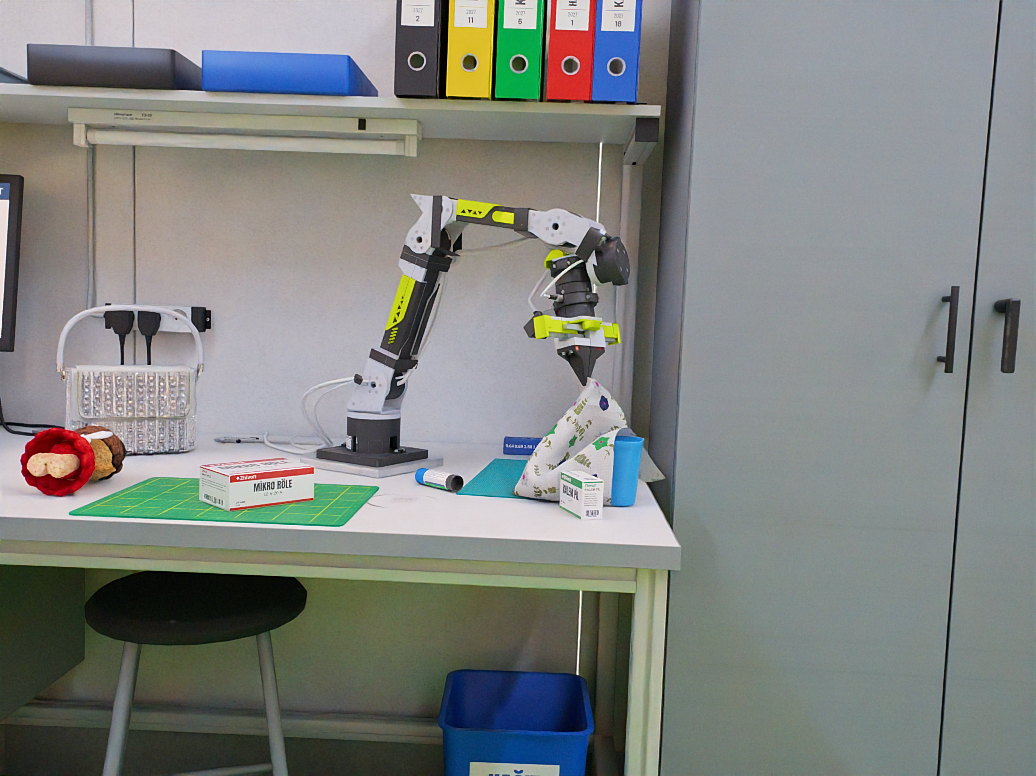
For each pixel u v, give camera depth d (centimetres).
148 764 209.0
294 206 197.5
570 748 164.3
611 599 195.5
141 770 209.2
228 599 147.9
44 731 209.3
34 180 199.2
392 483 152.2
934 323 152.2
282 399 201.1
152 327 193.7
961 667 156.9
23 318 201.9
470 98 165.5
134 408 167.8
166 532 120.8
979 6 147.7
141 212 198.9
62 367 164.3
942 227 150.8
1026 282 151.1
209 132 178.7
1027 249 150.6
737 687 158.7
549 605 202.7
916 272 151.6
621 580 121.7
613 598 194.9
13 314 184.2
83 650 198.8
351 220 197.2
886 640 157.0
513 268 196.7
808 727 158.8
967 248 151.0
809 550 156.2
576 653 203.4
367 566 122.9
